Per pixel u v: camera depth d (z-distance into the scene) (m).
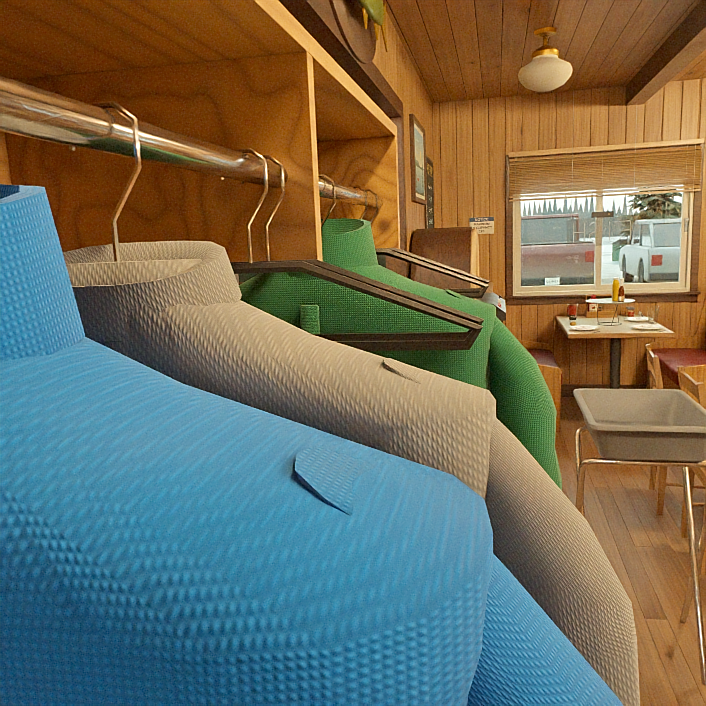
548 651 0.203
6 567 0.167
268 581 0.167
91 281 0.371
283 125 0.694
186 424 0.226
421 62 4.590
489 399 0.371
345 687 0.158
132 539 0.172
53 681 0.164
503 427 0.373
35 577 0.166
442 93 5.617
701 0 3.600
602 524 3.502
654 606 2.737
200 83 0.704
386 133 1.230
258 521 0.184
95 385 0.226
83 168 0.747
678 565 3.057
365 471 0.230
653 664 2.380
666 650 2.455
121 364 0.253
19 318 0.224
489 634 0.192
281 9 0.596
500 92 5.698
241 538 0.177
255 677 0.155
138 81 0.717
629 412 2.569
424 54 4.392
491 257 6.125
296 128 0.691
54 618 0.163
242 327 0.369
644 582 2.922
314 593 0.167
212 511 0.184
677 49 4.065
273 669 0.155
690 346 5.872
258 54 0.681
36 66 0.697
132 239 0.750
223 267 0.396
